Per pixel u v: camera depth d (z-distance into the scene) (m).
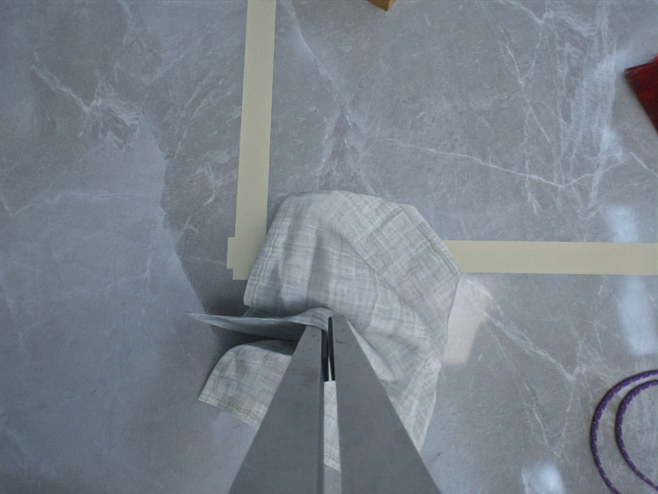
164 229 0.212
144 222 0.213
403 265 0.204
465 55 0.221
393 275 0.204
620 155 0.211
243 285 0.207
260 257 0.166
